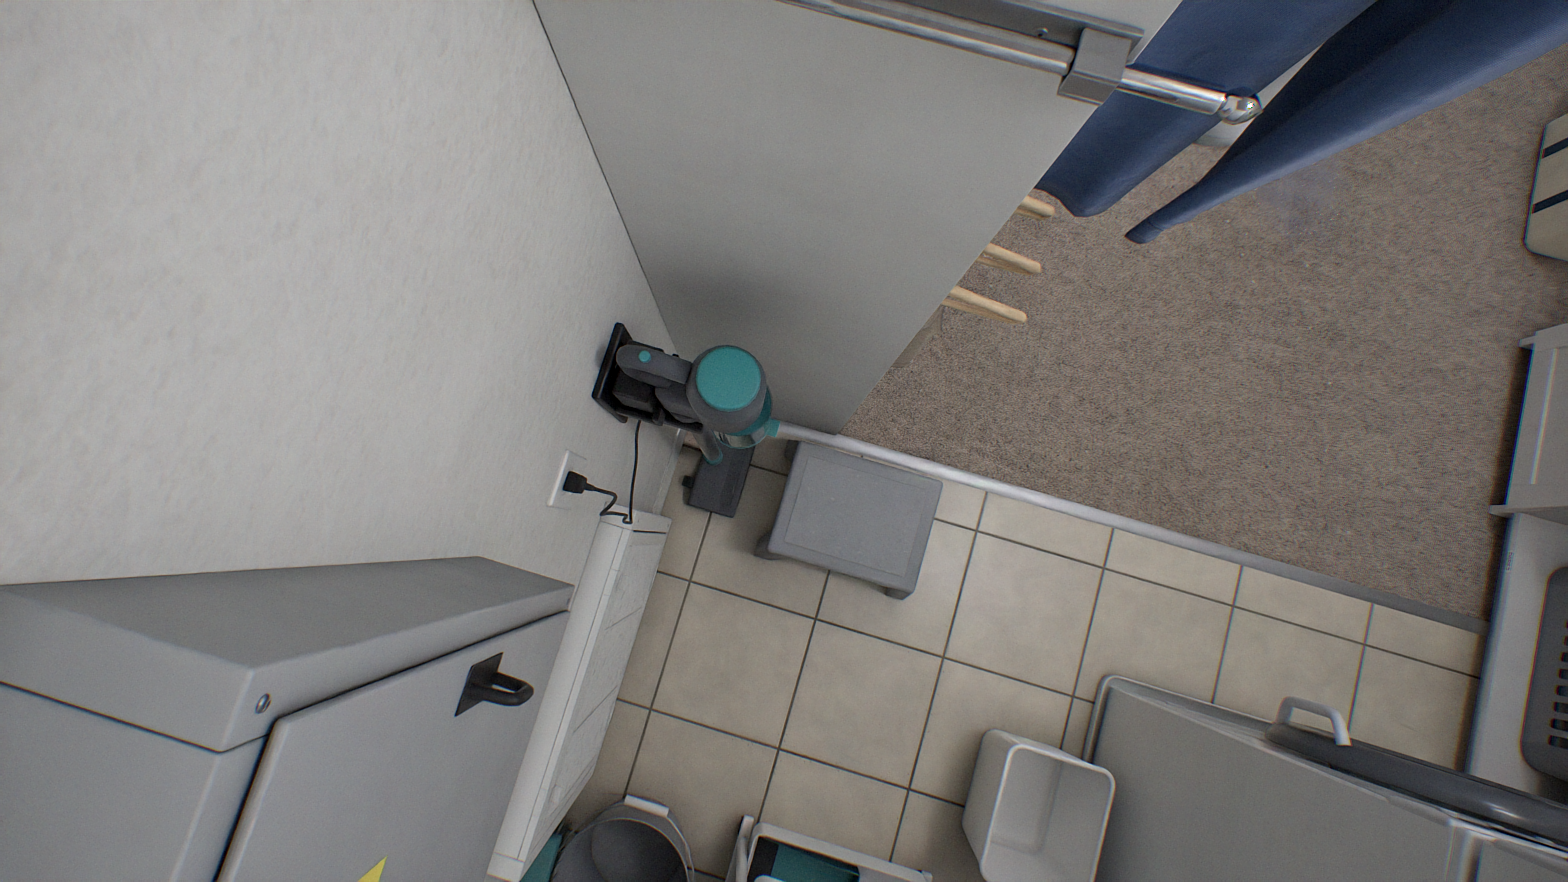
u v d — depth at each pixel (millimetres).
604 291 936
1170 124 641
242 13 312
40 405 277
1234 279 2055
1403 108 521
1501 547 1956
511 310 672
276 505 428
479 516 743
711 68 562
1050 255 2068
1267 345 2031
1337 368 2021
